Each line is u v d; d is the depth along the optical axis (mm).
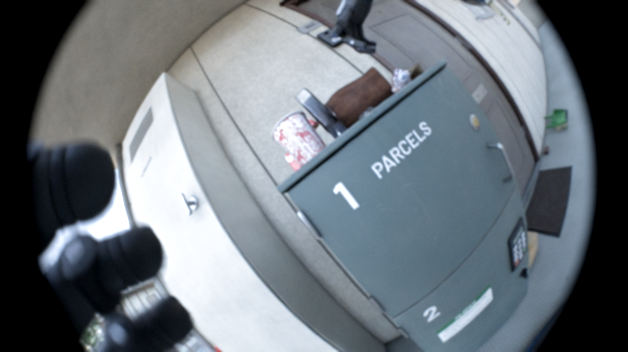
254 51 736
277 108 686
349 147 242
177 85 608
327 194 244
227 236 396
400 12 630
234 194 564
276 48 713
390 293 217
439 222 212
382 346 497
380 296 220
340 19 267
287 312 358
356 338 443
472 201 200
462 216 203
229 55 768
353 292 591
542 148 348
